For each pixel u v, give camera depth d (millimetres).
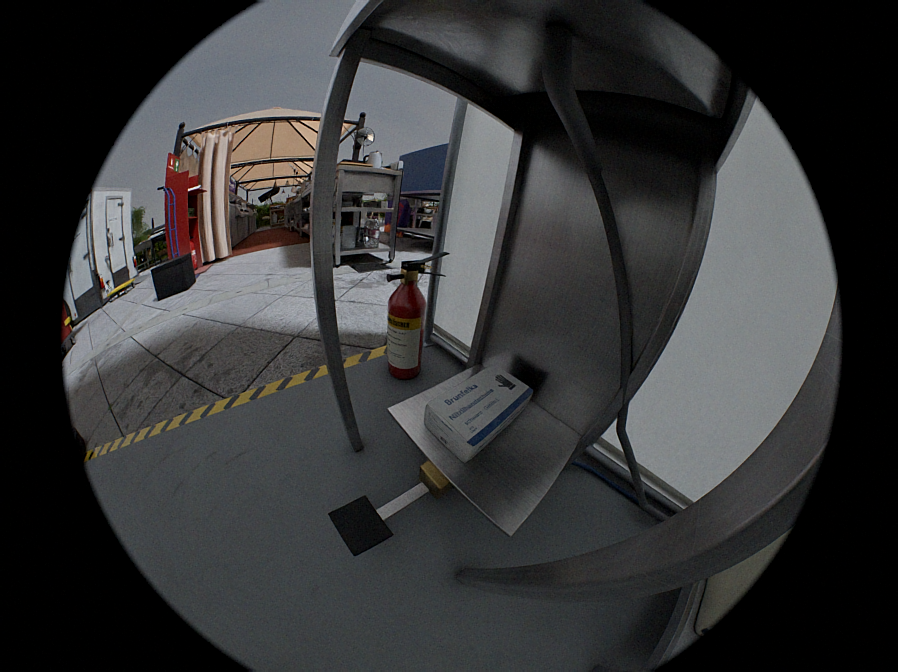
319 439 440
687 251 185
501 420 376
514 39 79
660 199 201
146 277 1200
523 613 161
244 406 437
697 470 250
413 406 457
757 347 138
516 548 290
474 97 226
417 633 124
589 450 473
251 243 2980
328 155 160
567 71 78
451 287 764
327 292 248
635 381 302
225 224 1662
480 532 322
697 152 104
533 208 384
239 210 2498
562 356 433
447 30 75
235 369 538
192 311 754
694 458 264
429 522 332
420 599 189
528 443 408
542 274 419
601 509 349
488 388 446
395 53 114
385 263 1905
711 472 213
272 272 1455
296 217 3847
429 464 357
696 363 272
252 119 1043
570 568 64
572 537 299
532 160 341
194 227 1218
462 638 120
